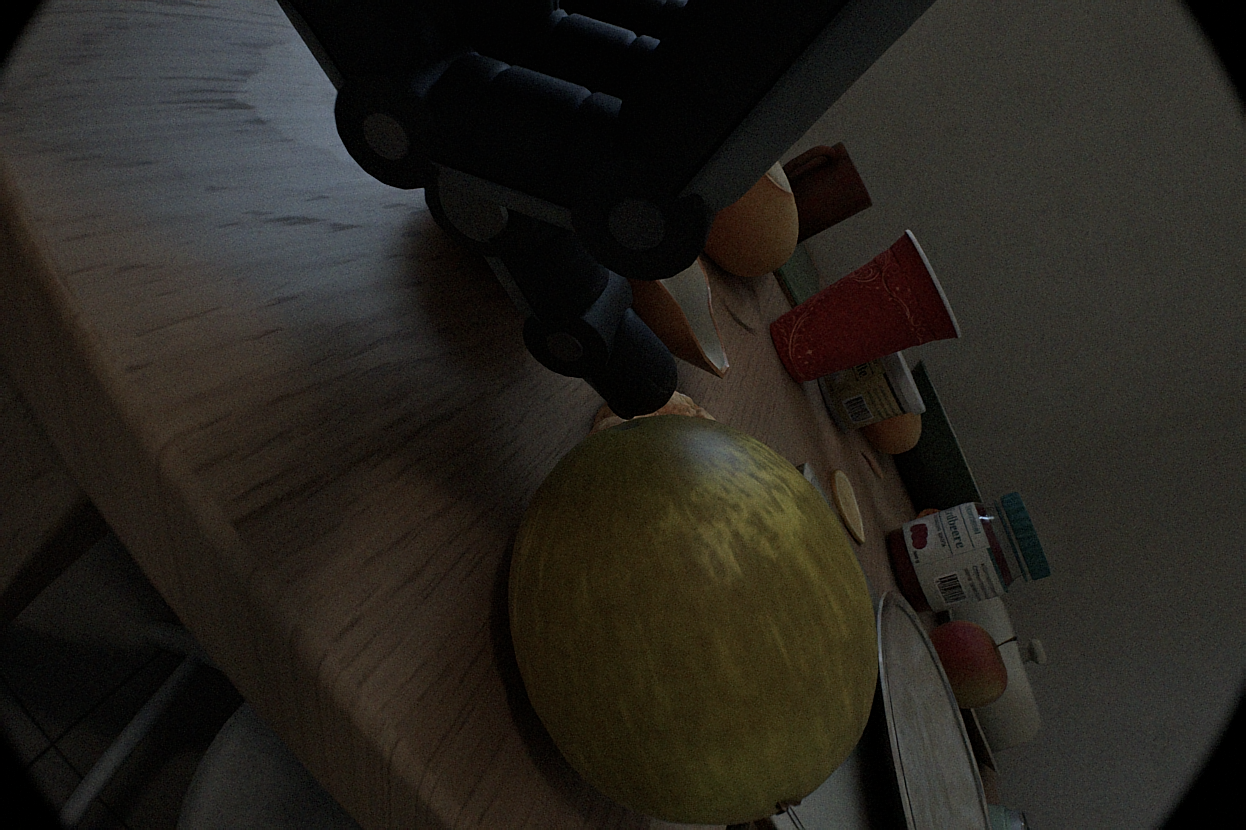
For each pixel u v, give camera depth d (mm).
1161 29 639
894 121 800
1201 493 692
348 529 97
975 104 758
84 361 75
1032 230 794
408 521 108
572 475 97
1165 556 654
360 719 87
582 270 117
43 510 142
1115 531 737
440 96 71
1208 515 657
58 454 127
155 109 95
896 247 381
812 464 375
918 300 365
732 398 294
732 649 80
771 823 158
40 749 498
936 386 919
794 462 341
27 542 156
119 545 656
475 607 113
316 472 97
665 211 71
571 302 118
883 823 223
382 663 93
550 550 92
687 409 181
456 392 132
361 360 114
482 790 97
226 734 316
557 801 109
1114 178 733
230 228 100
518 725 109
